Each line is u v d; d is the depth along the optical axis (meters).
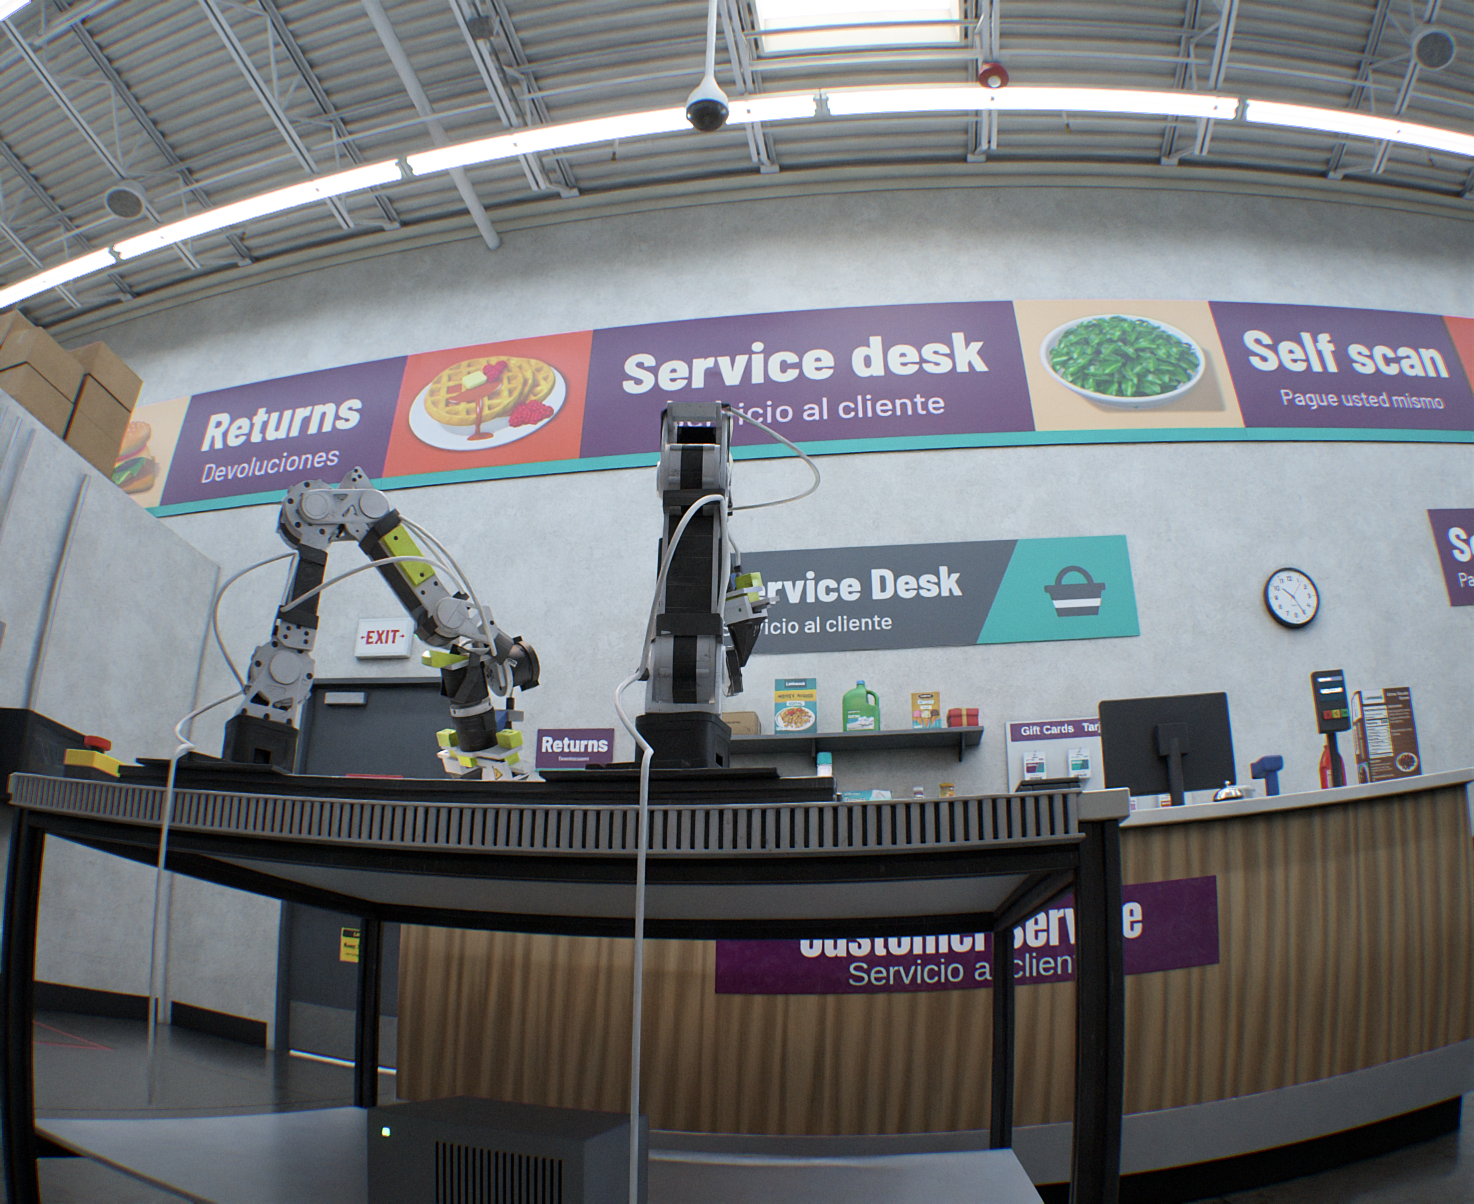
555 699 4.978
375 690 5.234
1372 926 1.762
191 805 0.970
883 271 5.692
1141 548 4.759
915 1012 1.909
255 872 1.580
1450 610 4.280
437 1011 2.064
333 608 5.421
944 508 5.028
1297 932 1.803
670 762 0.920
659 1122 1.897
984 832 0.811
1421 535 4.473
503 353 5.905
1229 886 1.879
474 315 6.099
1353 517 4.596
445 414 5.798
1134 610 4.636
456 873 0.926
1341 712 2.036
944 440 5.166
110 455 4.892
